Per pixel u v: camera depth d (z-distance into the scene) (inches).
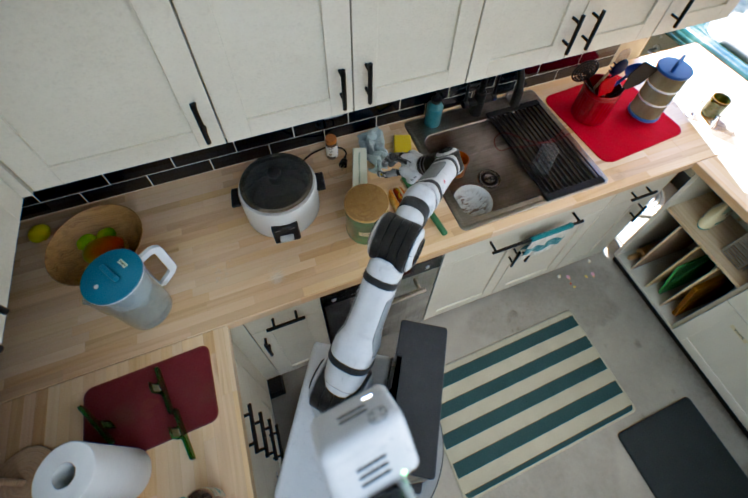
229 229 57.50
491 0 40.87
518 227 60.06
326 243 56.54
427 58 44.12
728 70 79.75
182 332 49.32
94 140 37.30
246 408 53.20
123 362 47.26
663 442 74.27
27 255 54.65
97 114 35.49
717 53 88.71
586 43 49.18
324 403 34.72
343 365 33.57
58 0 28.13
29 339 48.51
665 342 84.92
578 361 82.10
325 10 35.35
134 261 44.07
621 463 72.70
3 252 33.76
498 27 43.93
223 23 33.39
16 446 42.41
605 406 77.55
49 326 49.42
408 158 50.25
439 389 32.42
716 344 73.18
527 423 75.68
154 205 59.52
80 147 37.33
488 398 77.95
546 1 44.00
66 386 45.71
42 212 57.70
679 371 81.72
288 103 42.02
